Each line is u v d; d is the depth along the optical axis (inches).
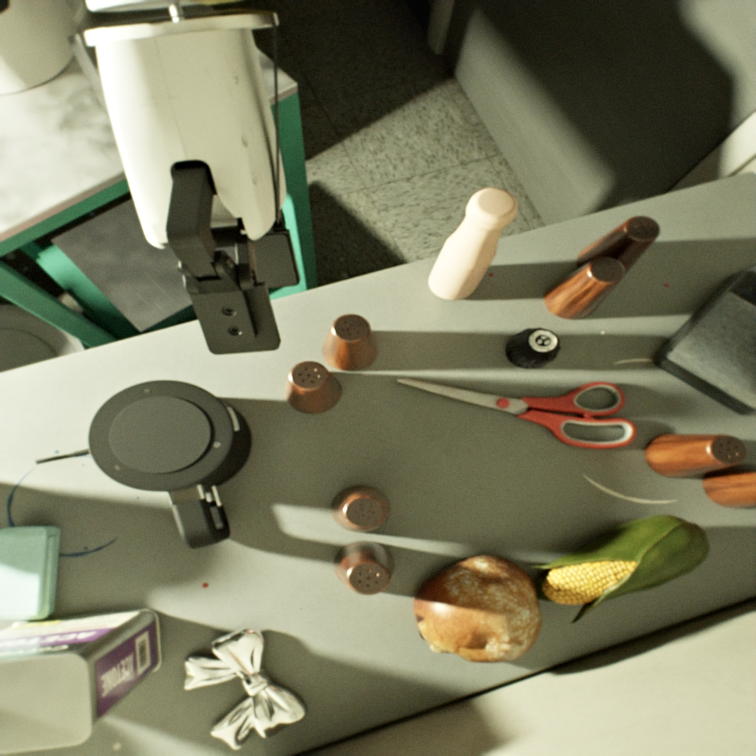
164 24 10.11
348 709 22.91
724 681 18.77
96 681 17.31
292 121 29.61
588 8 45.85
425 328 26.42
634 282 27.22
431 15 68.69
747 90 36.68
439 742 20.47
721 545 24.72
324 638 23.45
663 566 22.19
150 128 10.53
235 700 22.86
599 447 25.09
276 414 25.36
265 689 22.52
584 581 22.27
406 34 71.52
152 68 10.13
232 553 24.05
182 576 23.80
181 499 21.37
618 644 24.22
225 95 10.44
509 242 27.47
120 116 10.53
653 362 26.40
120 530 24.11
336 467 24.94
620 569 22.15
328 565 24.06
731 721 16.50
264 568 23.96
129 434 21.02
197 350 25.88
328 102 69.11
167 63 10.12
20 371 25.43
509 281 27.04
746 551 24.70
